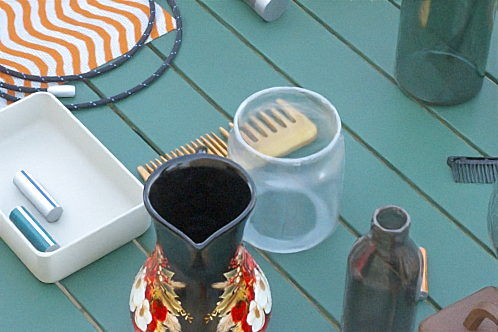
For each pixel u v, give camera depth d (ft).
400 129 3.942
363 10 4.277
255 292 3.260
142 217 3.608
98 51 4.128
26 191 3.693
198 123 3.943
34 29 4.187
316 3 4.295
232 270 3.172
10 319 3.478
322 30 4.213
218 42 4.169
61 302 3.516
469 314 2.875
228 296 3.193
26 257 3.533
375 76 4.084
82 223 3.676
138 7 4.262
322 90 4.041
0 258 3.606
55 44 4.145
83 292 3.538
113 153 3.860
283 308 3.516
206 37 4.182
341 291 3.555
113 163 3.695
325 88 4.046
